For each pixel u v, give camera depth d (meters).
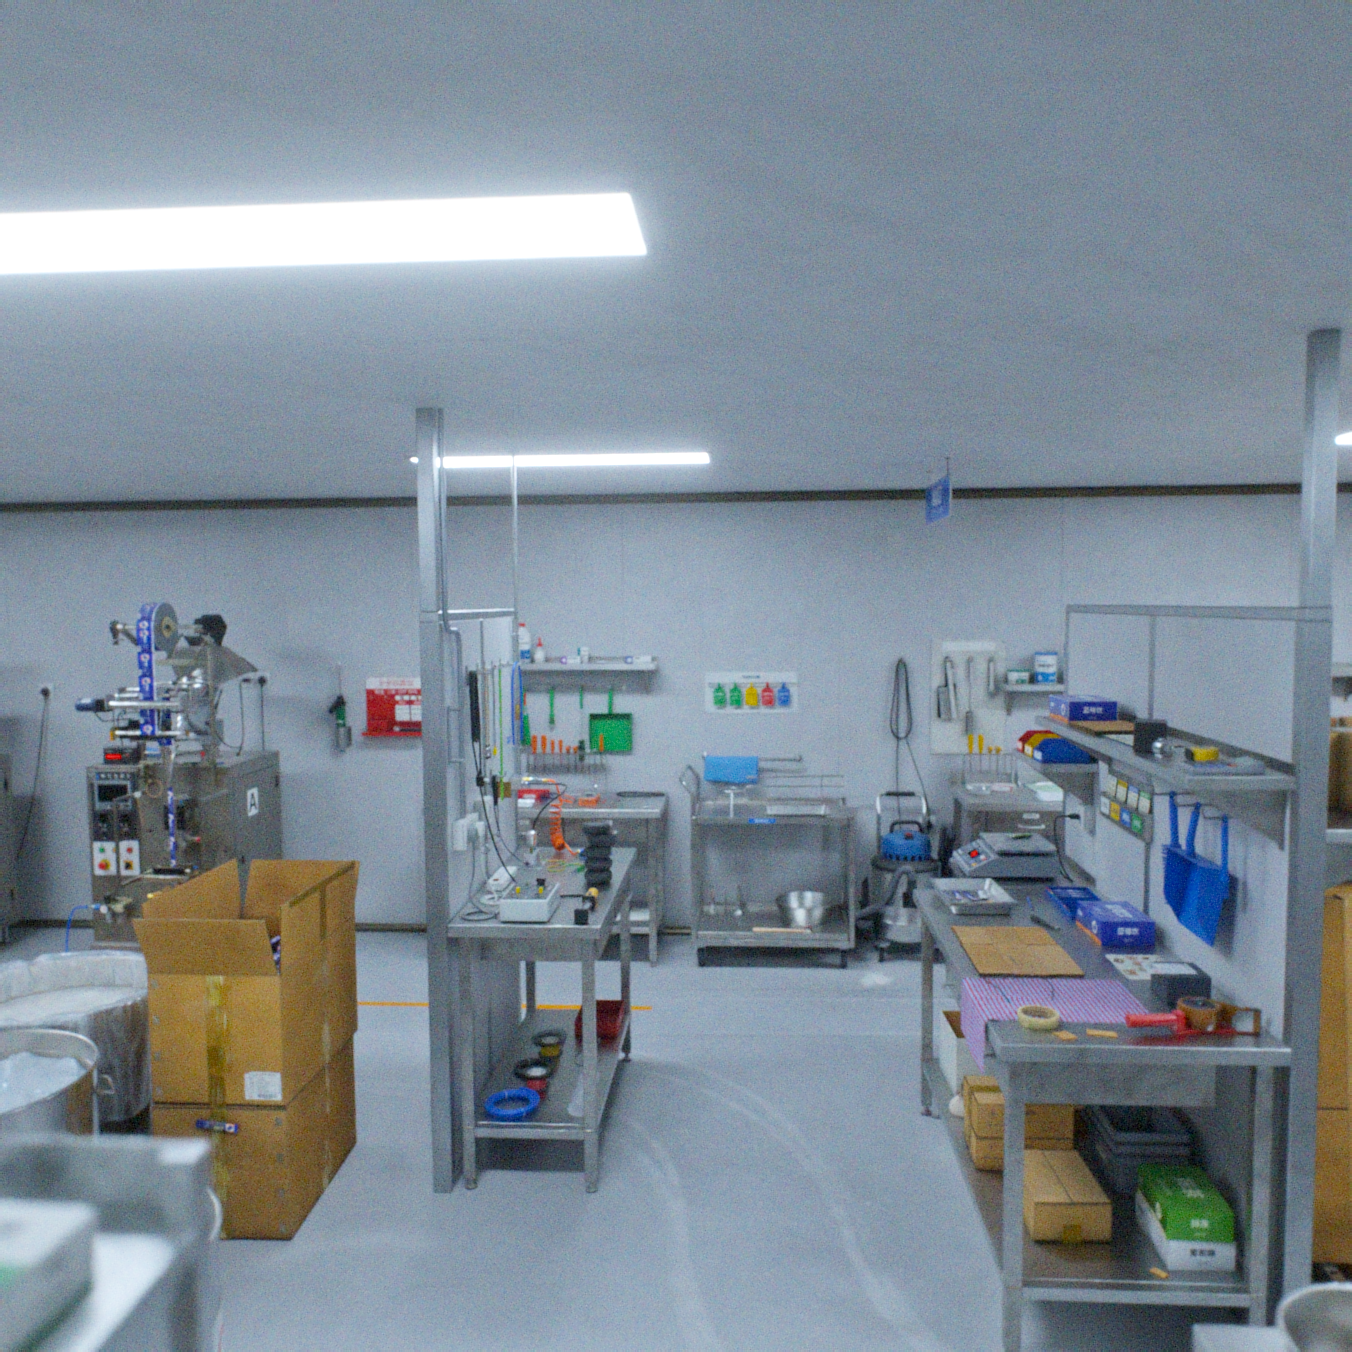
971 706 5.962
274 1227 3.216
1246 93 1.285
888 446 4.220
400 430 3.731
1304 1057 2.539
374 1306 2.918
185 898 3.412
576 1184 3.521
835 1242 3.191
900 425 3.713
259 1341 2.783
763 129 1.372
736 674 6.039
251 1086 3.190
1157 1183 2.827
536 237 1.743
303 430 3.713
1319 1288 1.524
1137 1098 2.636
